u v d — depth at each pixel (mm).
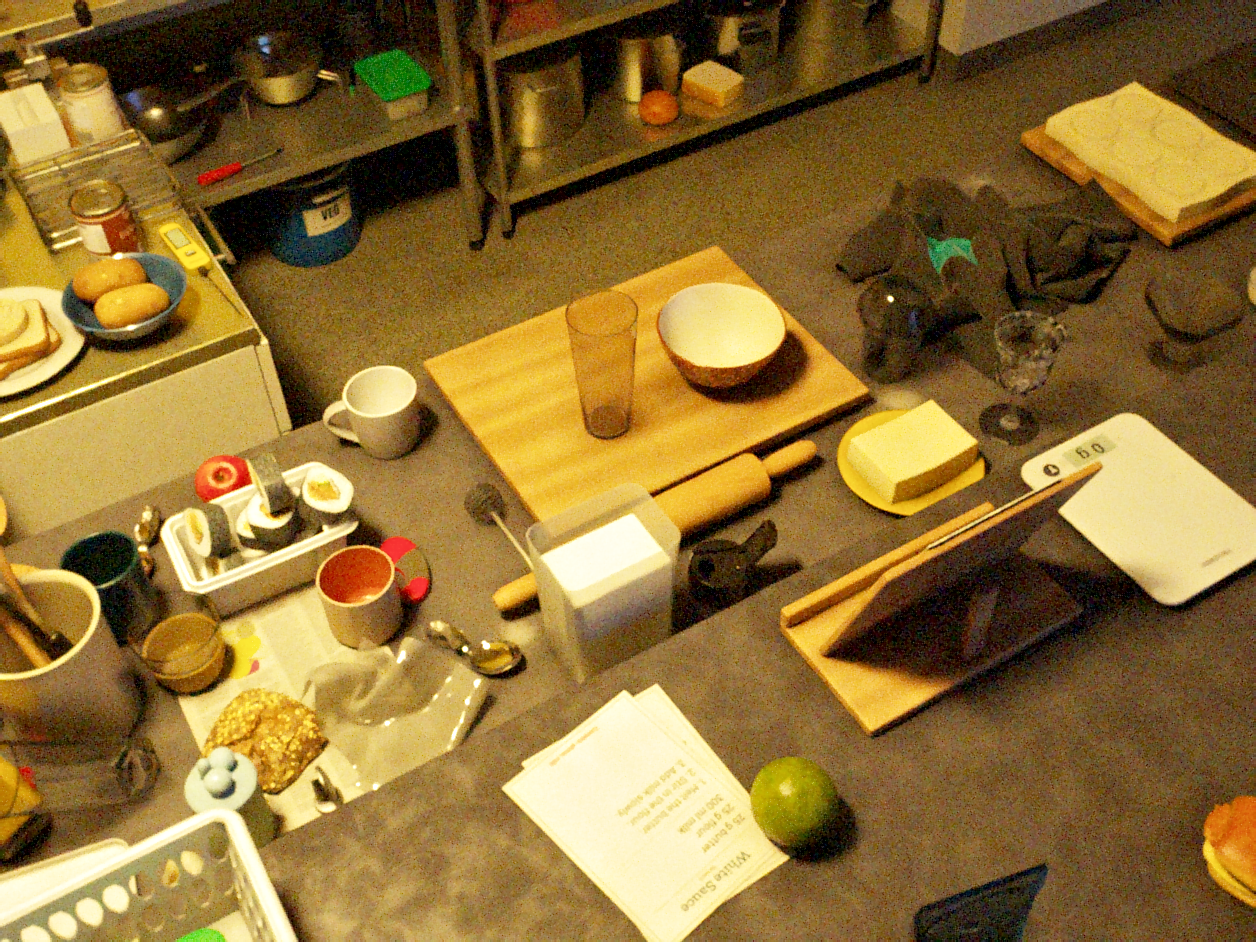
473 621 1478
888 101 3815
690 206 3493
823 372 1696
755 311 1688
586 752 1246
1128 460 1465
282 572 1481
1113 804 1204
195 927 1130
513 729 1267
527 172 3384
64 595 1349
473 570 1527
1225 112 2106
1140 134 2000
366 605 1399
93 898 1060
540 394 1677
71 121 2080
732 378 1602
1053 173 2030
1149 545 1383
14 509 1798
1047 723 1262
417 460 1645
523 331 1759
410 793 1223
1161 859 1167
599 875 1163
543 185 3365
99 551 1450
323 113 3090
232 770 1244
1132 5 4077
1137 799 1207
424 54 3535
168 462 1886
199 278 1892
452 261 3353
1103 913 1135
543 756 1244
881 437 1590
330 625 1442
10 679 1247
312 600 1501
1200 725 1258
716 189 3542
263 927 1058
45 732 1314
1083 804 1204
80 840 1306
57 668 1259
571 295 3256
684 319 1691
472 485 1615
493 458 1607
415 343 3147
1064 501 1257
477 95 3432
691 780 1225
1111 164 1956
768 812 1144
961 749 1245
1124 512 1414
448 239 3415
